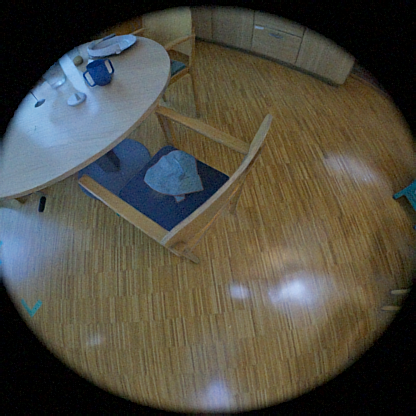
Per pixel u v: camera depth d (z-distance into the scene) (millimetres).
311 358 908
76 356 945
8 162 603
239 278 1094
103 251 1187
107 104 673
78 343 977
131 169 1395
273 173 1346
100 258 1170
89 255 1180
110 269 1142
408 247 1094
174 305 1053
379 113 1565
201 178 796
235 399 846
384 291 1008
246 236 1185
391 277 1035
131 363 938
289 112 1571
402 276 1028
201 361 936
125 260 1160
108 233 1231
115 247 1194
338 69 1490
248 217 1231
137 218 541
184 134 1517
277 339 961
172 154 829
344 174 1322
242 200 1278
